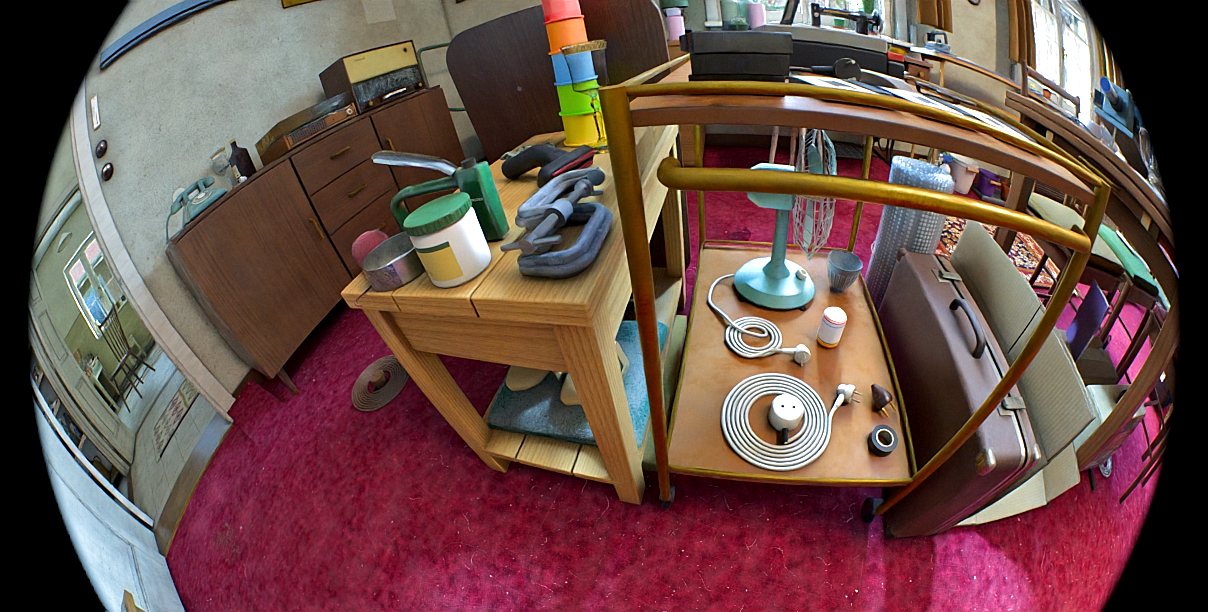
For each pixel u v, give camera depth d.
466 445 0.855
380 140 1.329
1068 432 0.188
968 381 0.355
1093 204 0.078
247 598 0.476
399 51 1.353
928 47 1.037
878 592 0.420
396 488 0.776
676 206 0.868
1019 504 0.346
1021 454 0.244
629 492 0.641
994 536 0.370
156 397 1.383
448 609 0.544
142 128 0.393
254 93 0.909
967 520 0.427
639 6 0.553
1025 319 0.330
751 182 0.181
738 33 0.174
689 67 0.454
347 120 1.212
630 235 0.254
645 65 0.667
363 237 0.420
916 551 0.445
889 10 1.171
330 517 0.713
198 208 0.641
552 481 0.754
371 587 0.573
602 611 0.529
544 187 0.417
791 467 0.478
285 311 1.015
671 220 0.900
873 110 0.170
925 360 0.487
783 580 0.504
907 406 0.535
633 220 0.245
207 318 0.927
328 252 1.183
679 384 0.625
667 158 0.211
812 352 0.635
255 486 0.787
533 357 0.428
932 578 0.388
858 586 0.445
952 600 0.329
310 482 0.800
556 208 0.343
